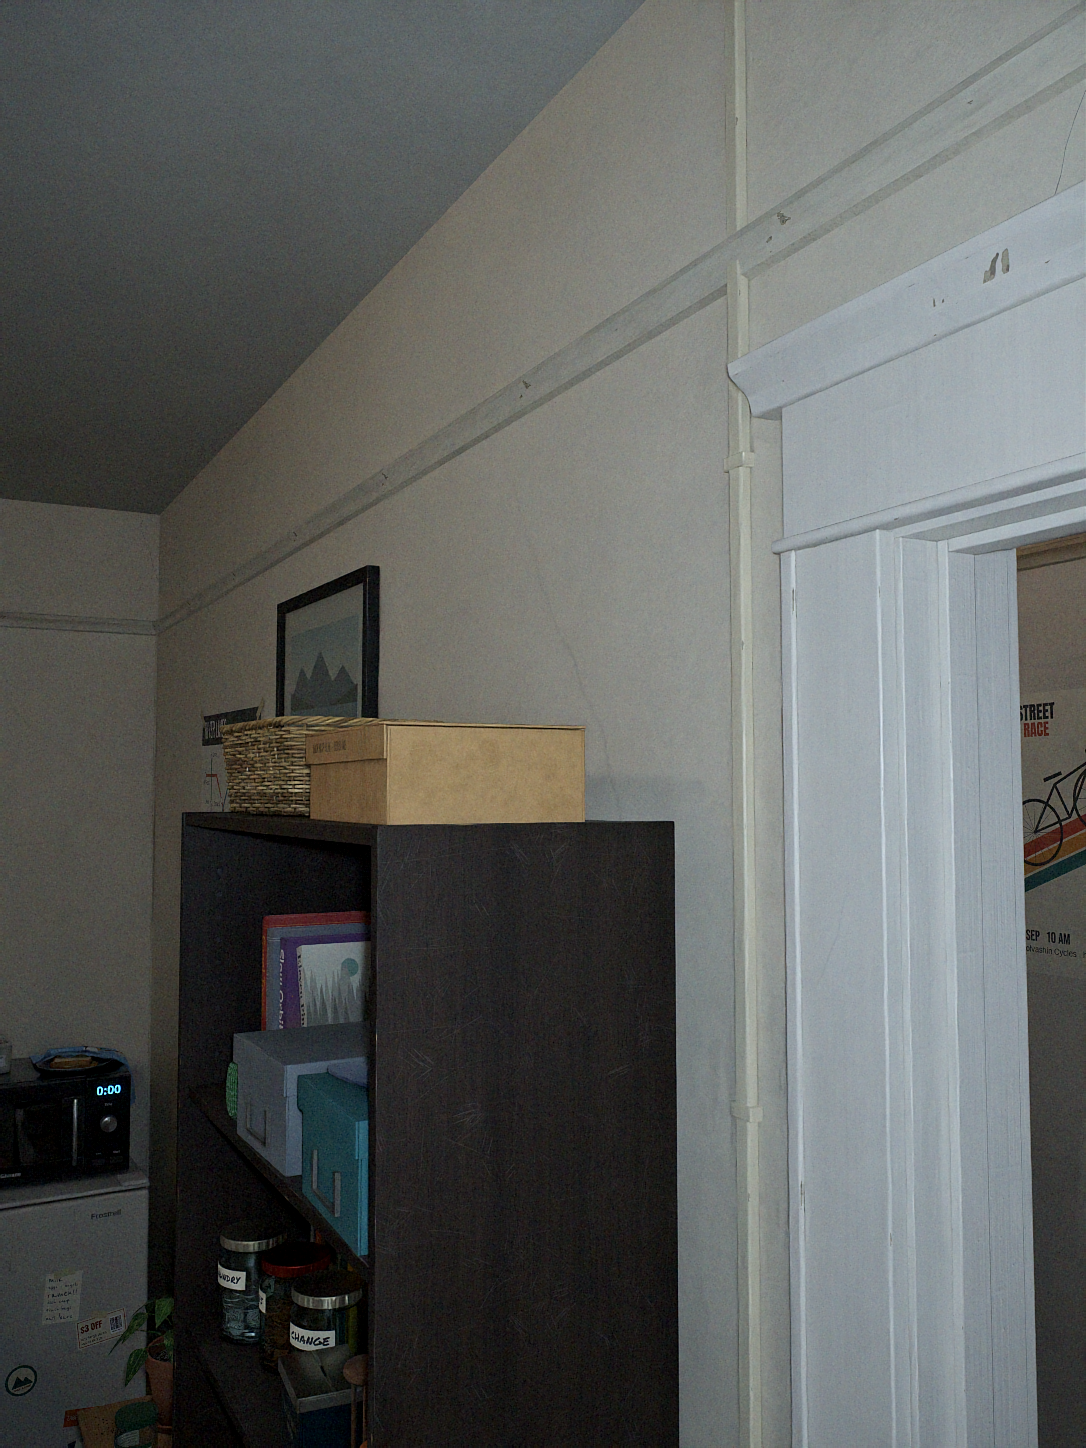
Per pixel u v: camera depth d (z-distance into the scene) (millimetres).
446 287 1806
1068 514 875
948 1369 945
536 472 1532
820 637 1022
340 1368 1349
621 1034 1124
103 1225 3075
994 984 991
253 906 1754
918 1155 943
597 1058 1111
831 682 1008
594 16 1358
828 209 1039
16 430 2909
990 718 1005
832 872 1001
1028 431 835
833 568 1010
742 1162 1106
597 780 1379
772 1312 1083
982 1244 954
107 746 3685
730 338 1155
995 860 999
